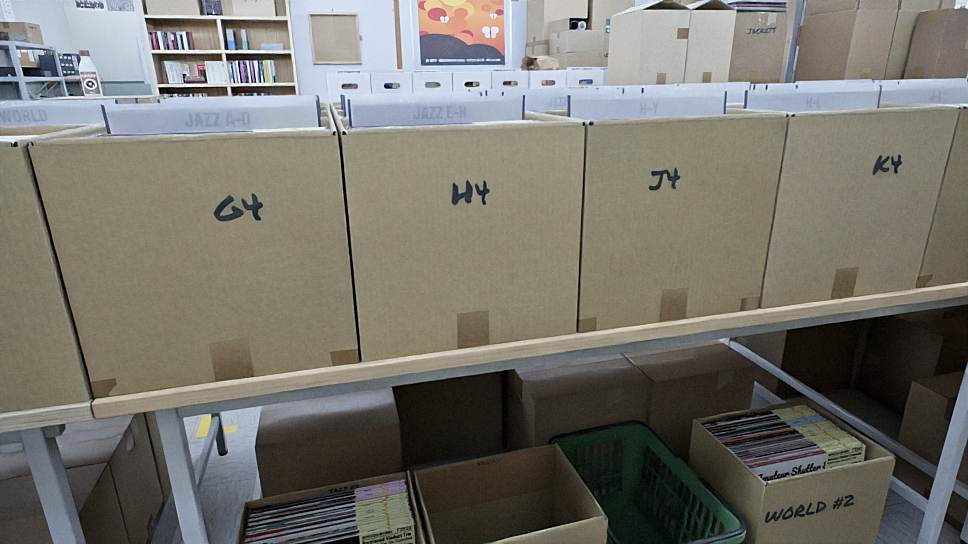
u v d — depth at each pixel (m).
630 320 0.933
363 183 0.754
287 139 0.714
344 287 0.791
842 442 1.327
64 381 0.728
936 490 1.355
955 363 1.881
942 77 2.893
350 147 0.736
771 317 0.994
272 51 3.873
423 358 0.844
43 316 0.699
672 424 1.645
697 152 0.870
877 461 1.253
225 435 1.837
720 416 1.421
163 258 0.718
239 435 1.936
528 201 0.822
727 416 1.426
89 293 0.709
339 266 0.780
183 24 3.855
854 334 2.090
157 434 1.611
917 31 2.924
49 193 0.665
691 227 0.908
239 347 0.778
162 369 0.761
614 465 1.570
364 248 0.781
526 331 0.888
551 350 0.897
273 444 1.342
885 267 1.042
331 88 2.789
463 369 0.913
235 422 2.010
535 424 1.523
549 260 0.861
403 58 4.292
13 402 0.721
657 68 2.744
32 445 0.772
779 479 1.194
